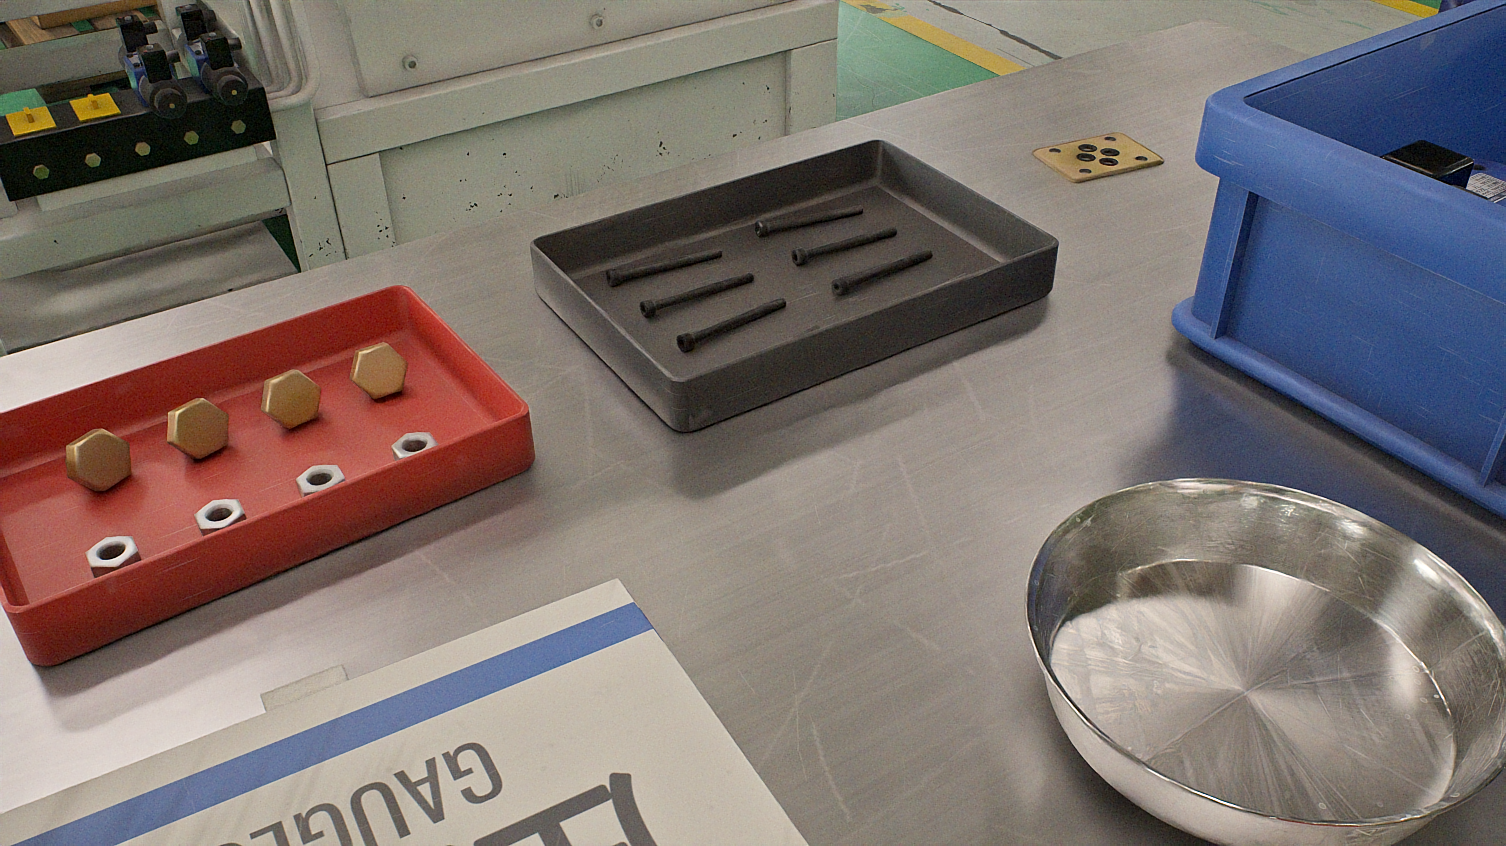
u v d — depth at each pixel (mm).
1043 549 448
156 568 467
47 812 318
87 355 626
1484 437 511
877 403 587
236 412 581
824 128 827
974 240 697
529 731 336
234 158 1745
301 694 347
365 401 586
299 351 603
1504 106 698
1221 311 588
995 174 772
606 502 534
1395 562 451
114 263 2091
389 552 511
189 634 477
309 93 1773
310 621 481
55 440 555
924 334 620
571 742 333
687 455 559
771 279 669
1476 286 481
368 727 338
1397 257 515
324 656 467
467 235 718
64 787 422
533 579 498
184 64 2368
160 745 436
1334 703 429
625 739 334
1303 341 566
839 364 598
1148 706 429
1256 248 570
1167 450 558
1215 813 372
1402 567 449
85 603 457
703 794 320
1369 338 539
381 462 550
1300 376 573
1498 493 508
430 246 709
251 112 1724
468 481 532
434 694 346
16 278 2056
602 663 355
